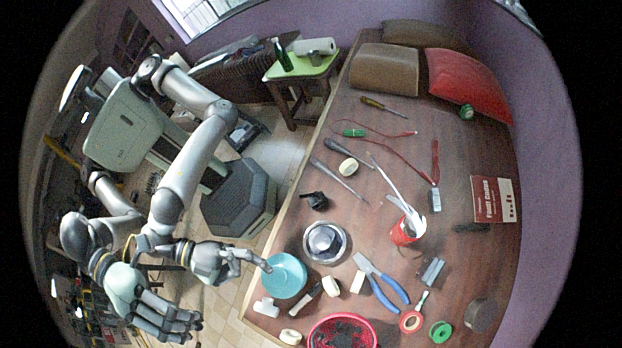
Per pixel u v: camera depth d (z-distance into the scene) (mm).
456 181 390
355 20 913
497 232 274
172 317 139
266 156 1373
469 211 343
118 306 93
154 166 2193
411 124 514
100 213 3488
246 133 1469
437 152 433
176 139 704
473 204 343
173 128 669
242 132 1481
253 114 1685
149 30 1182
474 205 337
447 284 297
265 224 1059
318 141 609
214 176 994
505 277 202
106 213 2950
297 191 556
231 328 881
